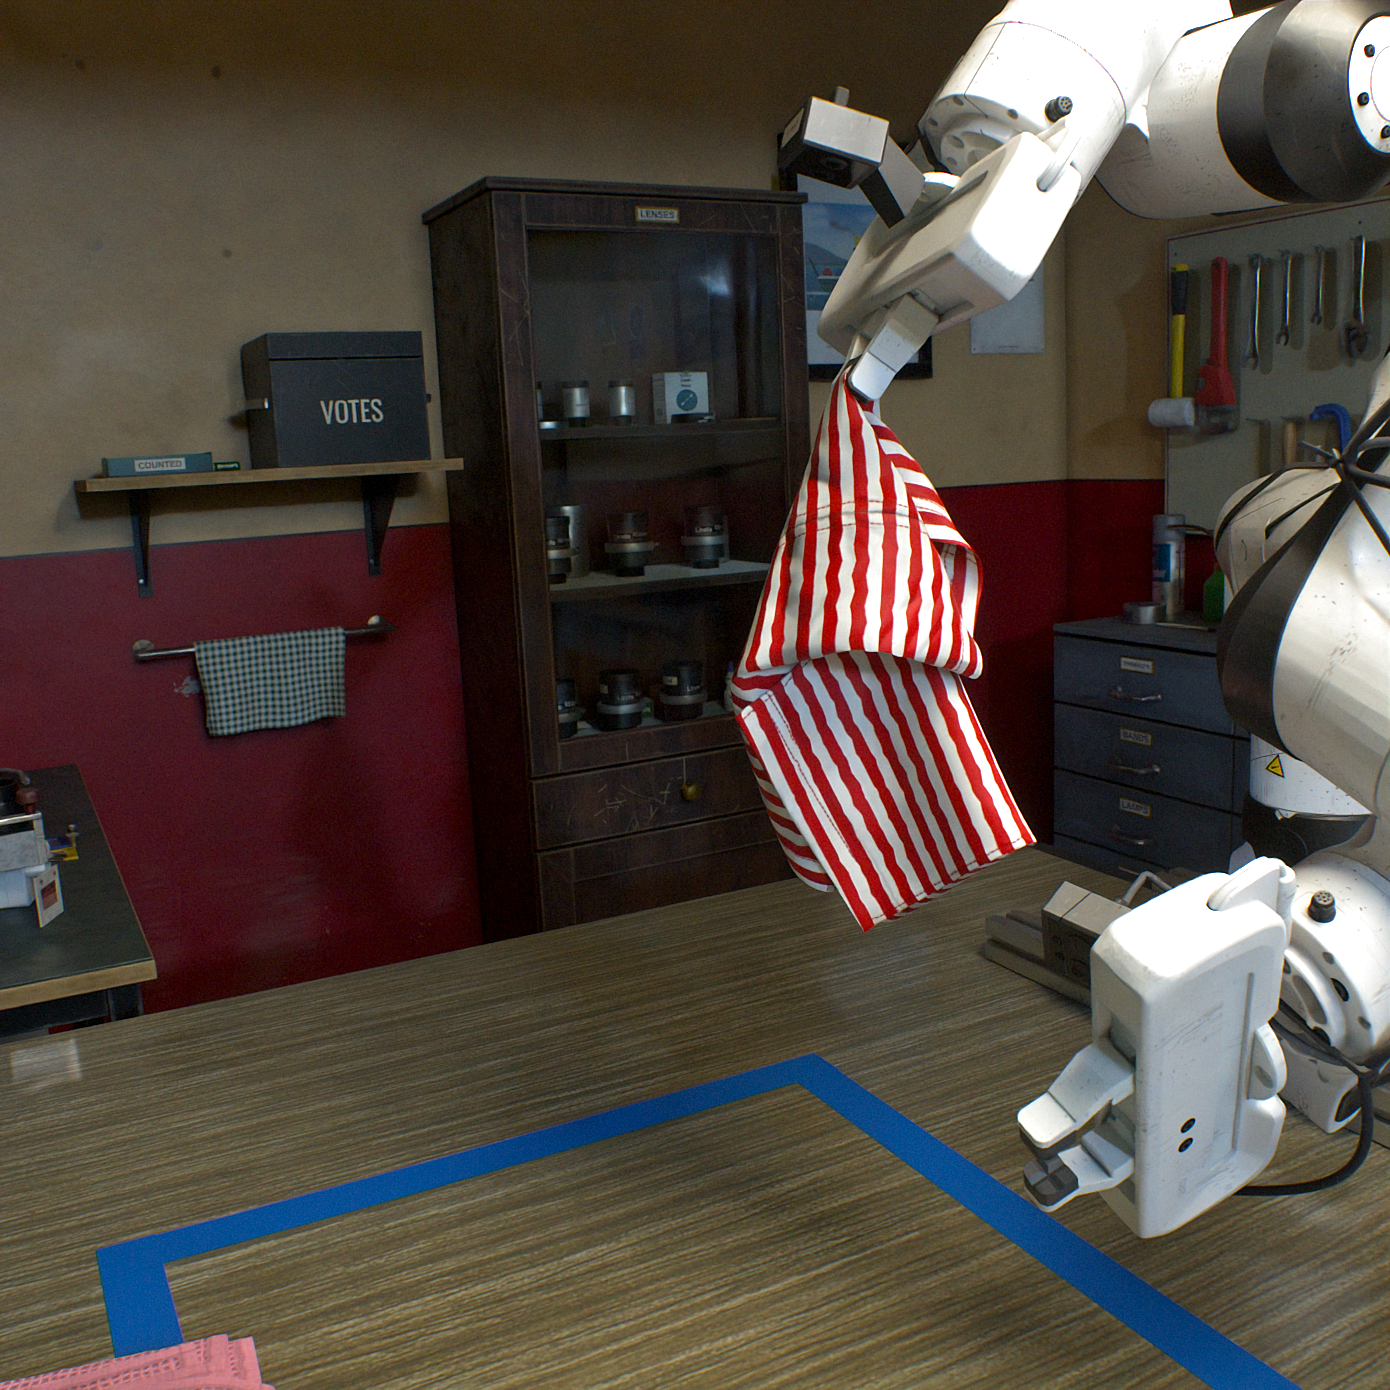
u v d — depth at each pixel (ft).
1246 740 7.581
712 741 7.691
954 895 4.614
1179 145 2.222
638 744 7.468
